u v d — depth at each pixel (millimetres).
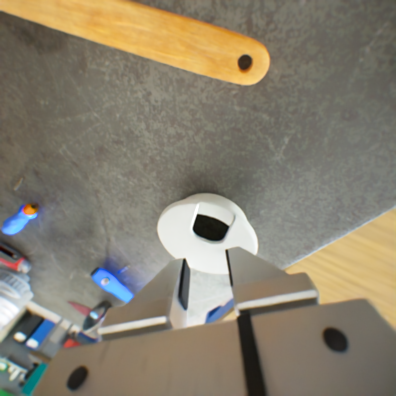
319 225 139
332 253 331
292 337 60
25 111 155
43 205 226
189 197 153
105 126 142
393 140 99
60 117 148
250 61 97
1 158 198
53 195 209
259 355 58
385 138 99
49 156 176
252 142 119
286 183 128
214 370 58
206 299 245
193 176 145
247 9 87
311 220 138
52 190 205
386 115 94
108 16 93
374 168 108
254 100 106
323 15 81
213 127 120
